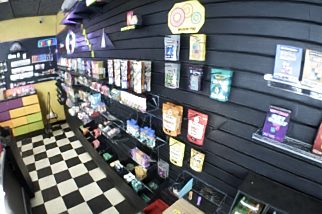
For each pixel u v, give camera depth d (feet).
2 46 8.338
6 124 9.026
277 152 1.951
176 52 2.707
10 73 9.488
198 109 2.830
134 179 4.707
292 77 1.489
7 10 6.272
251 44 1.916
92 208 6.087
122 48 4.153
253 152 2.227
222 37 2.190
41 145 10.179
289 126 1.773
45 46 11.118
